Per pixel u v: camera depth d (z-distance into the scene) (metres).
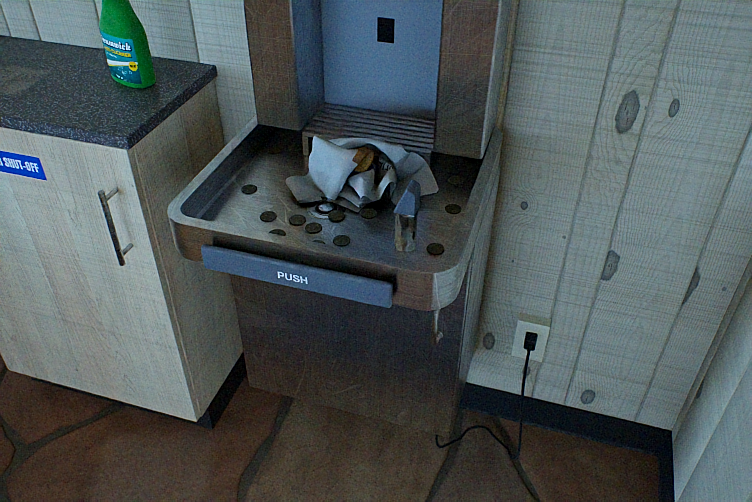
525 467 1.654
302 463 1.659
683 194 1.249
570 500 1.585
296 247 0.973
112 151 1.177
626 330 1.481
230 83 1.403
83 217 1.306
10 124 1.205
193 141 1.372
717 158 1.189
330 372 1.405
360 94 1.299
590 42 1.135
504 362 1.654
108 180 1.224
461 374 1.376
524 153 1.296
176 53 1.398
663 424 1.618
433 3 1.151
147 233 1.279
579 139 1.246
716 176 1.210
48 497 1.583
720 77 1.107
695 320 1.410
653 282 1.385
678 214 1.277
